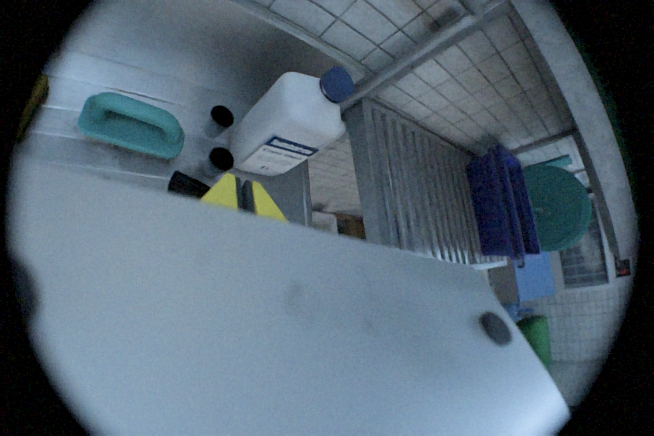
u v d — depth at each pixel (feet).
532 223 2.974
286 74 1.271
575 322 6.112
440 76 1.864
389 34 1.488
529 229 2.988
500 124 2.571
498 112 2.354
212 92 1.721
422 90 2.015
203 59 1.460
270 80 1.696
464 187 2.818
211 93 1.715
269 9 1.276
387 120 2.089
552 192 3.465
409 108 2.243
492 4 1.236
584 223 3.142
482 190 2.776
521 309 5.536
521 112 2.358
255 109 1.457
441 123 2.511
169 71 1.508
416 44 1.568
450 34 1.342
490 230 2.682
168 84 1.539
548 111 2.339
